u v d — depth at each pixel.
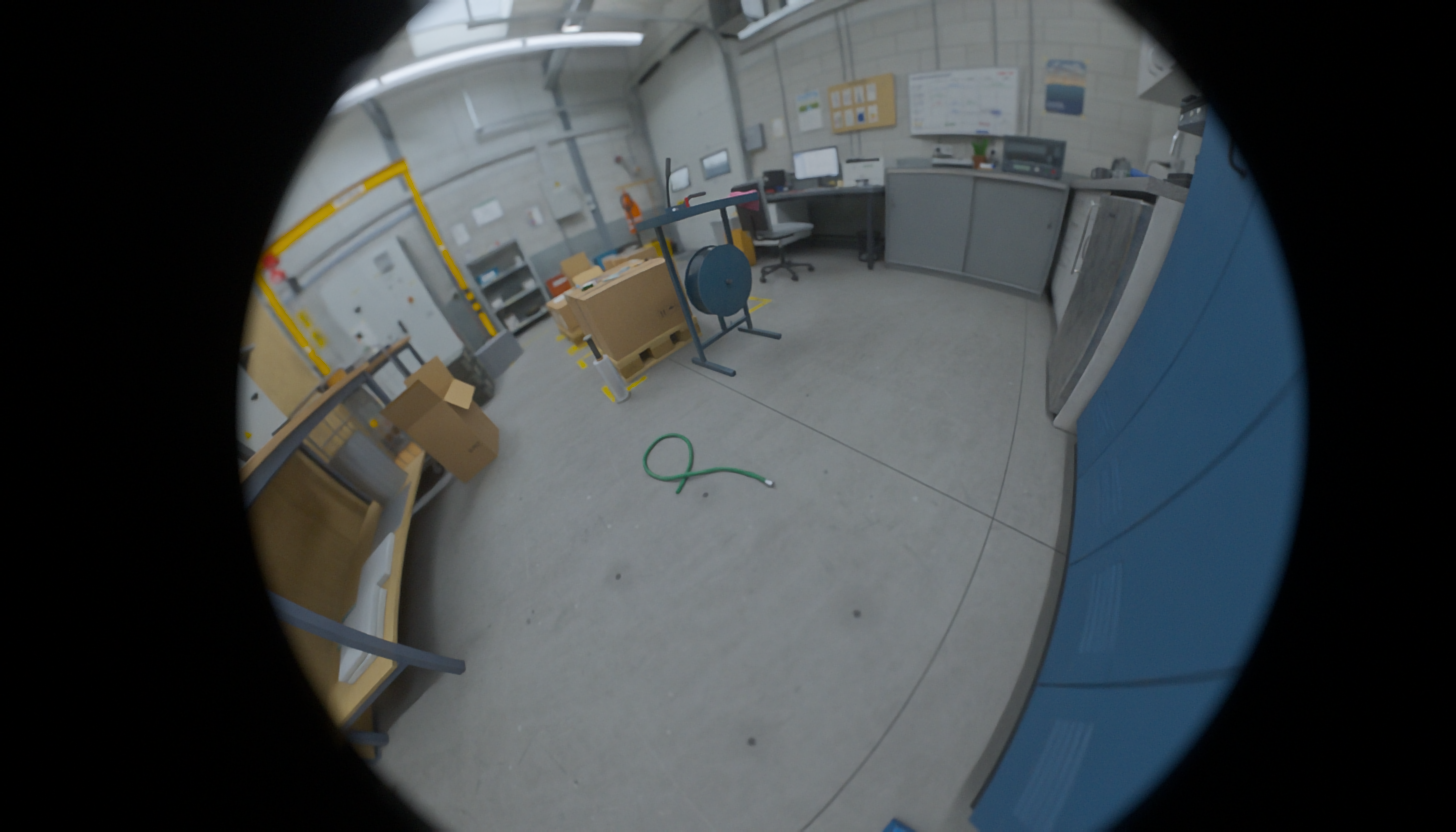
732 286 1.305
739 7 1.286
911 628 0.538
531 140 2.373
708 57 2.053
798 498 0.864
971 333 1.378
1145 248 0.346
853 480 0.876
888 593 0.612
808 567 0.703
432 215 1.884
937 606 0.559
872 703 0.434
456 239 2.284
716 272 1.197
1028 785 0.145
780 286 2.293
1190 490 0.180
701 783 0.335
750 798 0.309
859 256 2.552
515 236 2.703
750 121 2.516
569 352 2.182
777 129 2.431
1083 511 0.484
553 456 1.198
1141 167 0.711
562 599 0.686
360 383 0.652
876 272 2.271
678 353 1.698
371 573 0.454
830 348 1.451
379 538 0.613
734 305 1.363
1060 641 0.324
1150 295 0.369
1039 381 1.025
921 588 0.601
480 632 0.577
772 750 0.388
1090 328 0.610
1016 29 0.642
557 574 0.751
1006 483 0.743
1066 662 0.273
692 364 1.565
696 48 2.002
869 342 1.441
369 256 1.256
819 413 1.119
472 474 1.185
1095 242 0.621
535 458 1.211
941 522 0.714
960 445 0.886
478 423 1.245
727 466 1.001
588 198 3.440
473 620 0.606
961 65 1.081
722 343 1.686
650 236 4.592
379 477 0.773
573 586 0.719
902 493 0.809
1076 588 0.372
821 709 0.444
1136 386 0.401
